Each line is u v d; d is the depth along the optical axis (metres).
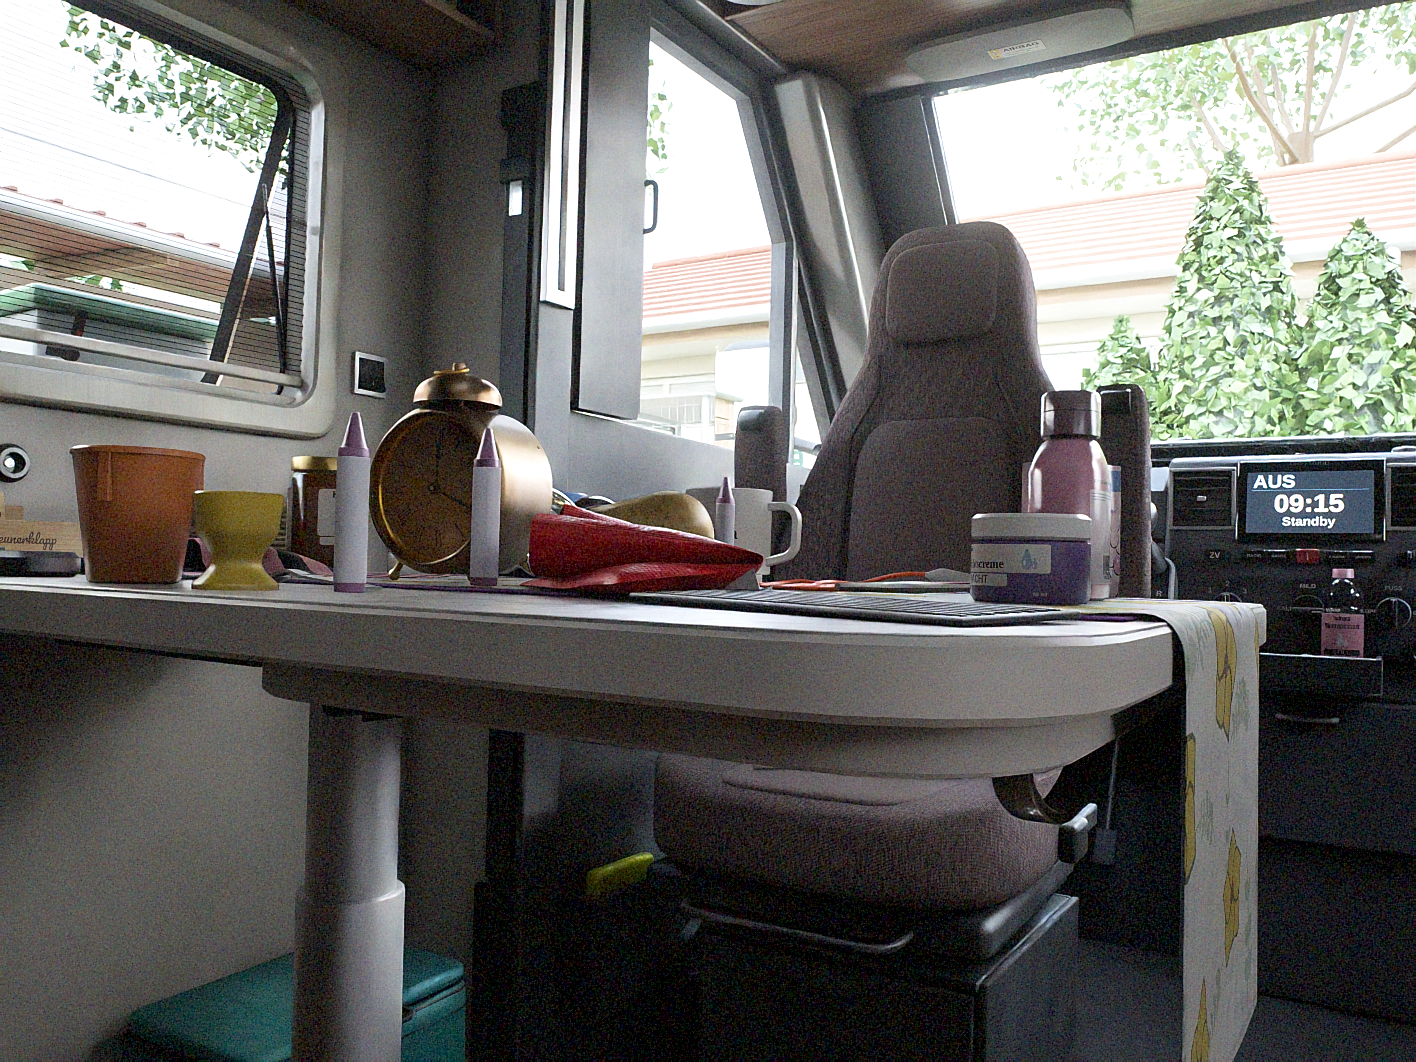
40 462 1.205
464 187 1.641
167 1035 1.129
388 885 0.925
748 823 1.351
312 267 1.503
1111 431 1.561
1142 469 1.545
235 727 1.411
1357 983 1.888
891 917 1.293
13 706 1.181
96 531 0.626
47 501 1.212
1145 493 1.549
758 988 1.500
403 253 1.645
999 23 1.968
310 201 1.511
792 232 2.315
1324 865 1.924
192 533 1.119
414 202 1.663
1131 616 0.458
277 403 1.466
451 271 1.648
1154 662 0.416
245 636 0.481
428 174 1.684
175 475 0.640
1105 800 2.375
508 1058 1.509
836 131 2.261
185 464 0.645
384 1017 0.911
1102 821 2.359
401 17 1.502
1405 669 1.862
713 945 1.541
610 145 1.722
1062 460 0.629
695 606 0.504
